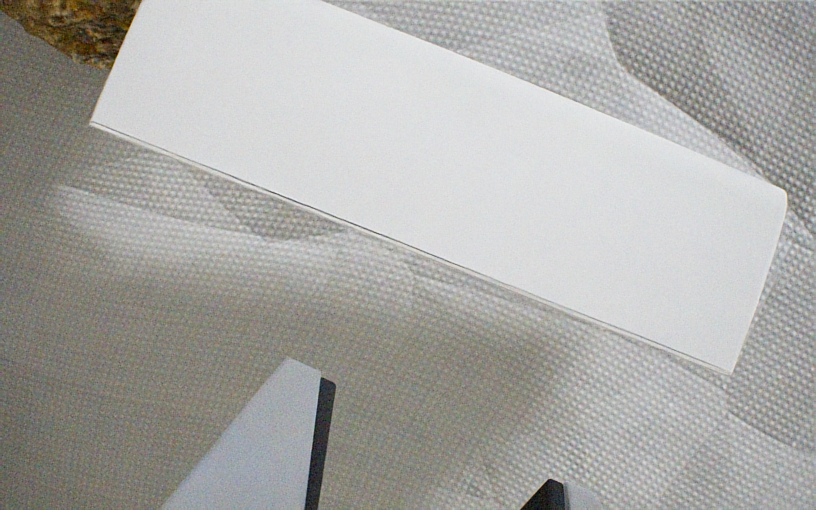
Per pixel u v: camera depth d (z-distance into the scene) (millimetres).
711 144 199
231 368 226
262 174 159
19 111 221
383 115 161
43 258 228
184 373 228
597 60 199
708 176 165
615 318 161
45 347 232
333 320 219
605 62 199
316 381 115
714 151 199
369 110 161
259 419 106
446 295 214
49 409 236
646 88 199
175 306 225
